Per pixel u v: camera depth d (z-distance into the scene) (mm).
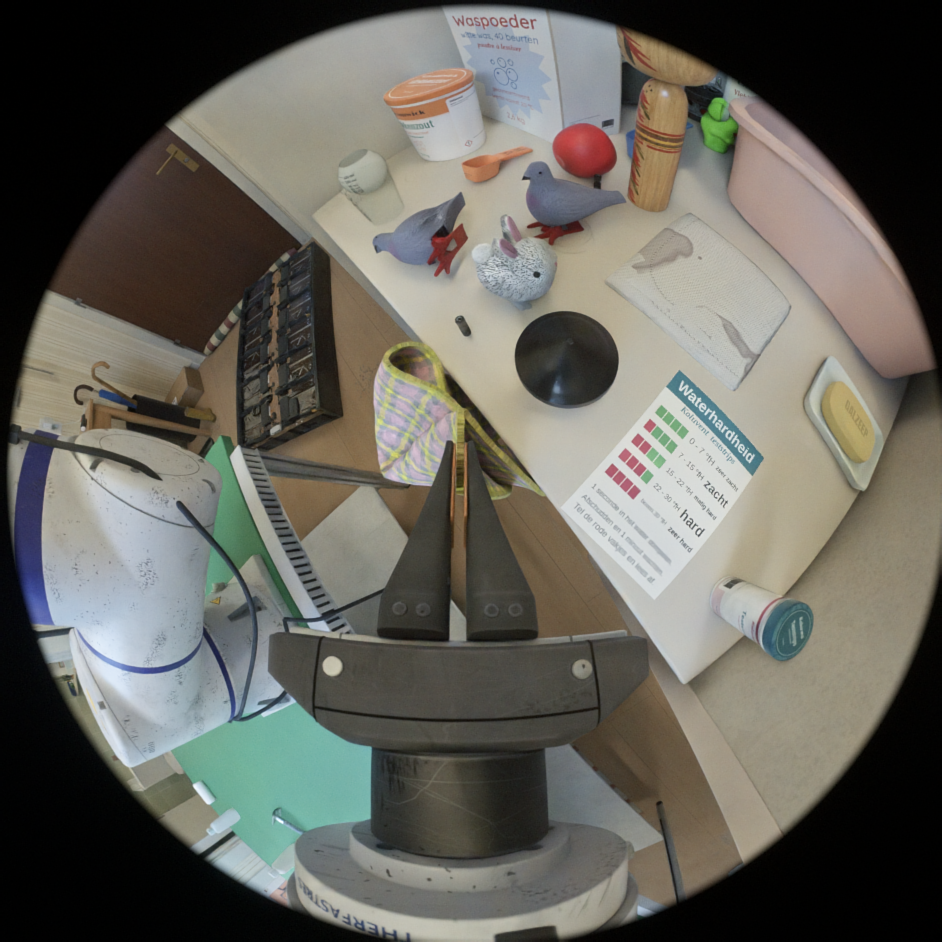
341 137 273
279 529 431
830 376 194
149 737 135
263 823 406
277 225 1285
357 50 145
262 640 331
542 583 1095
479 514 124
